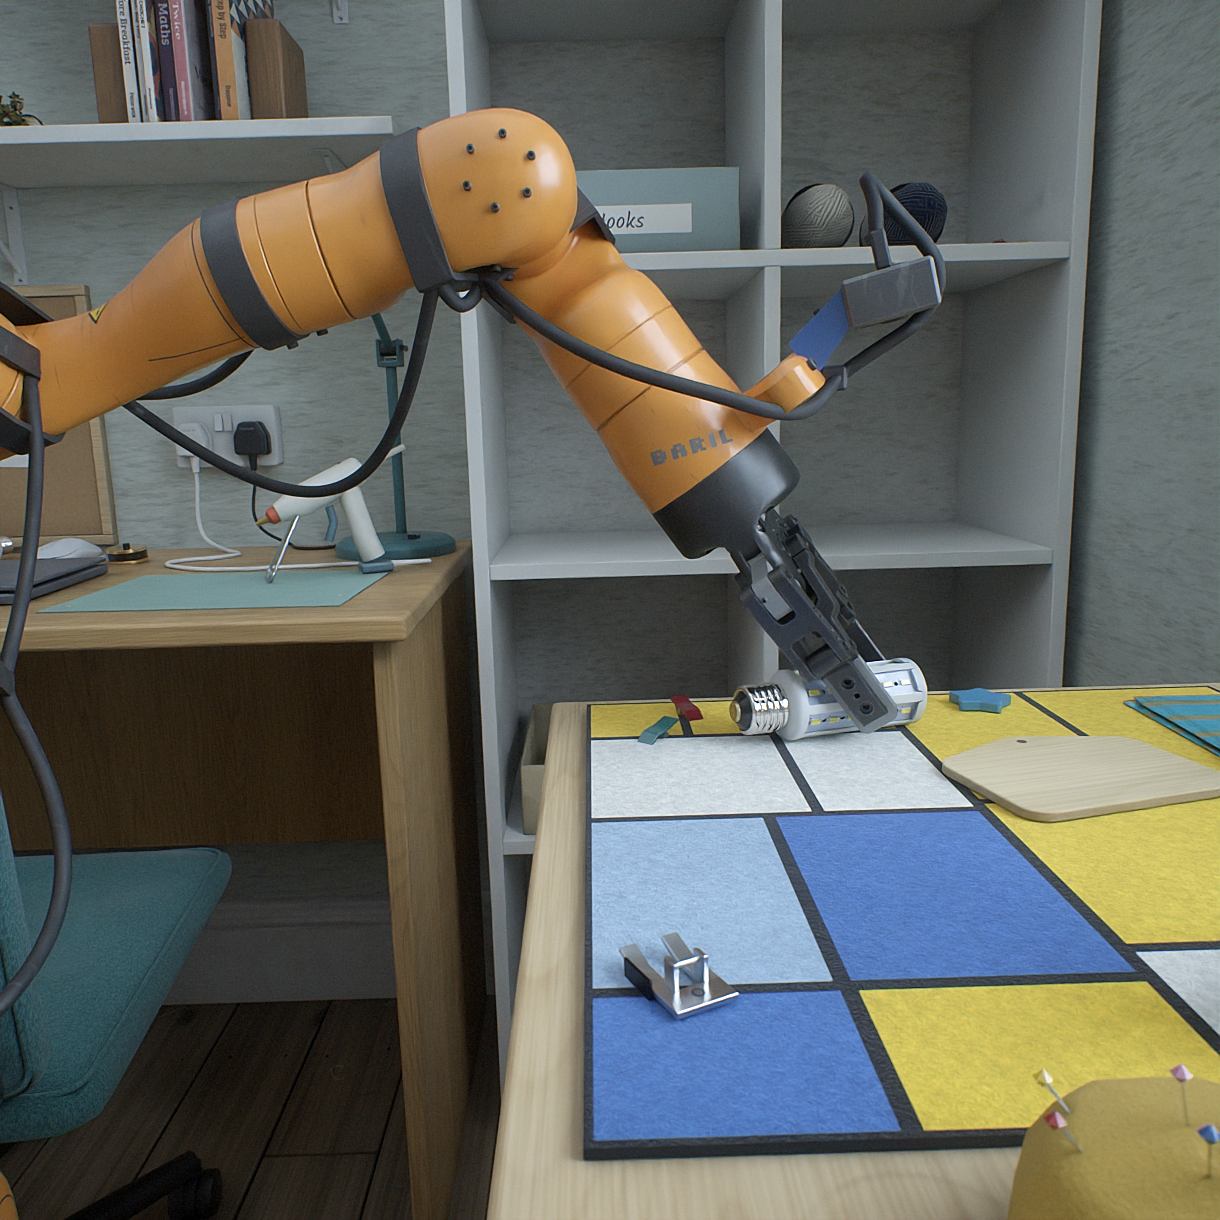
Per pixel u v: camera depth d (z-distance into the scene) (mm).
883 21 1320
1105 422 1130
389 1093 1400
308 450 1489
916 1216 221
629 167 1388
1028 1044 274
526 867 1578
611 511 1476
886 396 1449
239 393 1473
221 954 1615
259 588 1090
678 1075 265
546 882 385
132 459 1489
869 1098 254
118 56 1230
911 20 1320
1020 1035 278
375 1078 1433
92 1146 1313
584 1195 230
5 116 1275
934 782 466
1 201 1421
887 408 1452
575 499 1472
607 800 456
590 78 1367
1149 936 327
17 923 663
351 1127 1335
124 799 1496
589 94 1371
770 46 1068
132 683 1463
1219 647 936
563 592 1497
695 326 1428
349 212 481
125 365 524
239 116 1209
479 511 1152
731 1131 244
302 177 1399
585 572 1171
